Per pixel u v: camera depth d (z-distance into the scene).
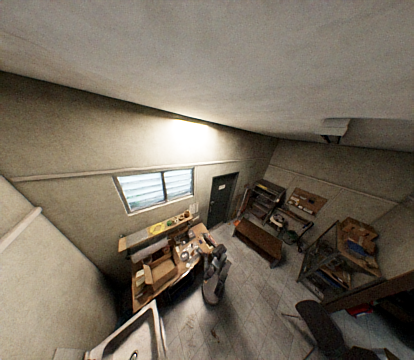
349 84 0.256
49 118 0.665
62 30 0.215
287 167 3.090
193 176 1.707
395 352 1.556
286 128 1.072
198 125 1.323
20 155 0.659
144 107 0.926
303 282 2.134
